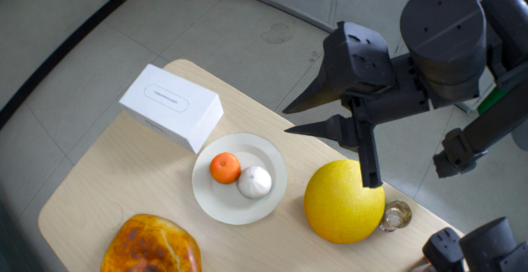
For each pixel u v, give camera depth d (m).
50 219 0.613
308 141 0.673
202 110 0.627
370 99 0.265
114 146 0.689
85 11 1.804
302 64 1.689
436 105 0.249
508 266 0.228
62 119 1.618
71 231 0.601
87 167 0.668
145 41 1.836
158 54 1.778
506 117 0.416
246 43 1.774
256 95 1.613
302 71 1.668
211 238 0.592
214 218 0.591
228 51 1.753
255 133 0.687
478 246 0.258
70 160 1.498
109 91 1.681
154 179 0.650
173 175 0.652
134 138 0.696
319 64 1.685
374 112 0.272
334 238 0.497
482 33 0.162
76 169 0.667
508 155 1.395
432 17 0.185
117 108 1.625
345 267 0.556
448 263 0.308
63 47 1.792
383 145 1.461
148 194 0.635
